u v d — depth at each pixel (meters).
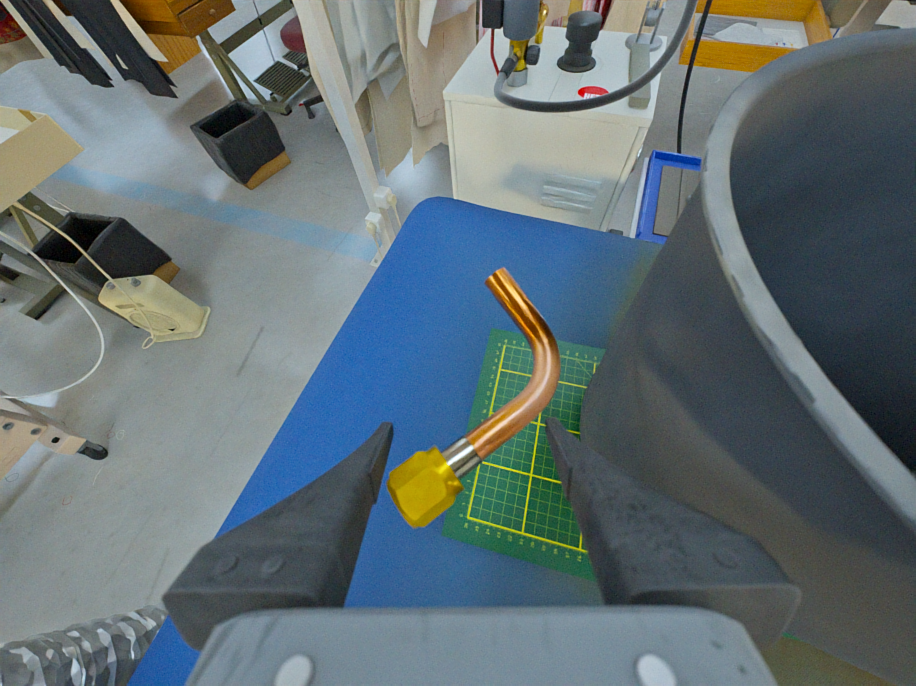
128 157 2.271
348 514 0.098
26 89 2.958
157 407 1.363
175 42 2.826
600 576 0.090
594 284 0.419
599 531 0.091
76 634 0.289
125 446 1.293
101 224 1.480
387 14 1.076
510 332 0.393
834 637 0.122
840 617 0.108
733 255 0.099
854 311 0.273
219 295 1.623
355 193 1.909
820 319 0.294
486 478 0.320
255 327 1.518
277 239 1.777
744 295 0.092
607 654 0.056
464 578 0.287
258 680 0.055
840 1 1.545
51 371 1.483
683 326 0.135
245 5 3.521
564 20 1.743
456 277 0.440
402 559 0.296
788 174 0.212
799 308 0.299
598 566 0.092
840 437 0.074
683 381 0.137
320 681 0.055
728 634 0.059
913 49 0.156
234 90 2.350
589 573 0.279
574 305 0.408
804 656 0.247
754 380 0.101
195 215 1.921
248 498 0.321
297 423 0.353
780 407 0.094
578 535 0.293
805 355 0.083
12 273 1.695
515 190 0.606
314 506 0.099
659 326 0.156
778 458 0.100
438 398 0.365
